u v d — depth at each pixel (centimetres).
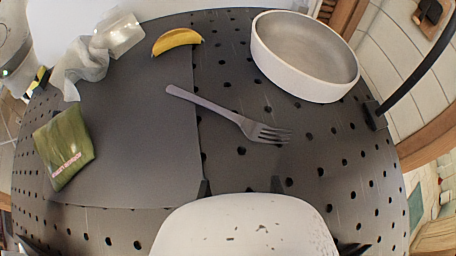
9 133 44.0
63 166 14.9
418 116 36.1
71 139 16.2
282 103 23.7
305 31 31.3
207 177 18.9
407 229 12.7
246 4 37.2
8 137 45.9
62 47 28.0
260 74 26.0
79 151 16.6
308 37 31.3
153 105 22.6
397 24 34.1
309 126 22.1
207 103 21.6
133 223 15.8
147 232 15.5
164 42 24.9
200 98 22.1
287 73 20.9
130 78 25.1
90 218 15.1
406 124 44.6
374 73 61.2
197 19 34.1
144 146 19.9
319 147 20.8
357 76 20.4
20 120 68.2
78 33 27.9
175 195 17.5
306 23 29.6
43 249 9.0
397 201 16.0
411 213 71.5
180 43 26.3
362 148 20.7
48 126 14.1
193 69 26.2
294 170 19.4
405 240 11.7
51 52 26.4
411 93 38.7
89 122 21.2
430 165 92.3
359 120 23.0
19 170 14.6
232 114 20.9
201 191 7.9
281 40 29.8
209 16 34.7
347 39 60.4
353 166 19.4
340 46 26.7
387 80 53.1
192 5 34.9
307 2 35.2
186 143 20.2
